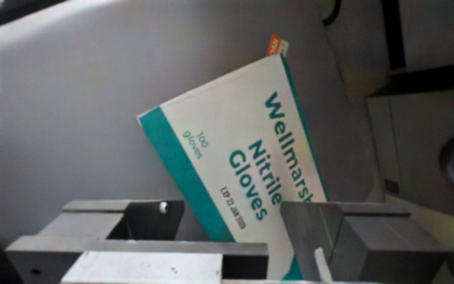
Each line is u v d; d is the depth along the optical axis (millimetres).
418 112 847
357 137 312
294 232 123
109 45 154
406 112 886
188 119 119
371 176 344
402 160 1009
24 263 56
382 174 1152
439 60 861
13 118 135
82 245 55
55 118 143
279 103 147
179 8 173
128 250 53
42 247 55
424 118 840
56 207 152
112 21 154
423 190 995
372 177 346
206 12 182
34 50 138
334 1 848
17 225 146
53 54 142
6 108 133
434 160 887
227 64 194
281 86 146
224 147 132
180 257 51
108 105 156
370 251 57
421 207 1050
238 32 195
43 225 151
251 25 200
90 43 149
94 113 152
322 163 273
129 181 169
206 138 125
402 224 66
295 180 164
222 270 55
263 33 207
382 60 1051
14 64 134
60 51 143
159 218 107
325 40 256
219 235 139
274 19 211
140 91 164
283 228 166
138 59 162
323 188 182
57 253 54
